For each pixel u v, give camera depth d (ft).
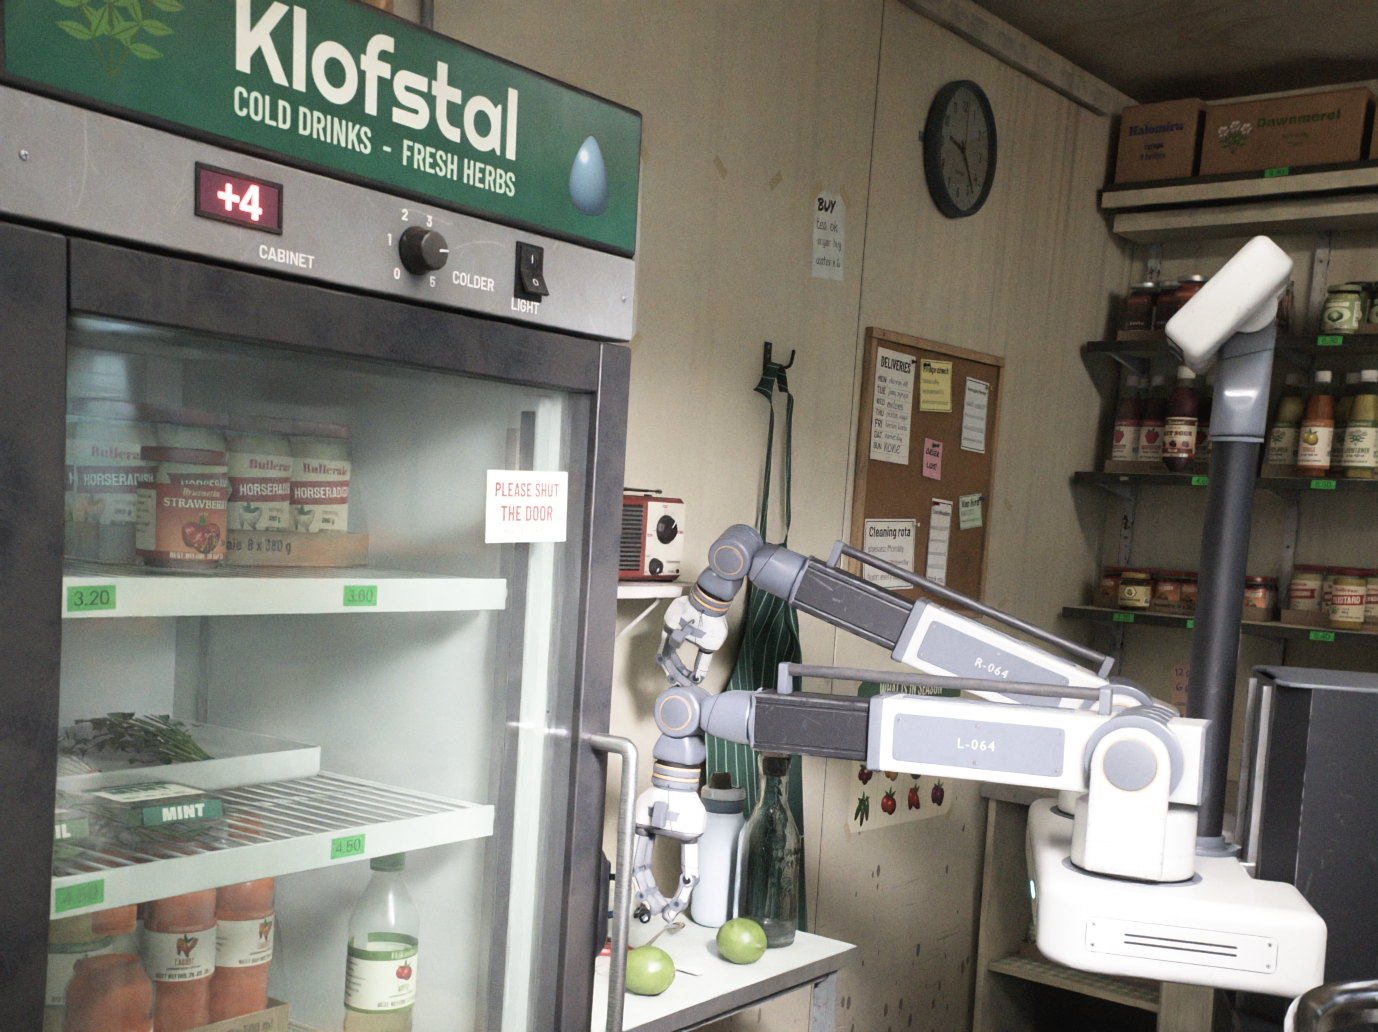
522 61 7.365
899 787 10.934
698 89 8.405
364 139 3.903
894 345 10.203
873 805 10.670
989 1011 12.139
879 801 10.730
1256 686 6.536
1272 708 6.159
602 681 4.820
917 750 6.110
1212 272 12.735
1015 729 5.966
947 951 11.768
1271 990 5.522
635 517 7.701
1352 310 11.441
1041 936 5.766
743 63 8.692
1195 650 6.383
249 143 3.649
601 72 7.795
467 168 4.178
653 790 6.590
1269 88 12.344
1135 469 12.591
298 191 3.764
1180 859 5.797
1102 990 11.536
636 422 8.266
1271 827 6.145
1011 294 11.500
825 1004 7.618
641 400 8.281
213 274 3.599
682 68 8.284
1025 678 6.973
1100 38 11.250
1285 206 11.850
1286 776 6.093
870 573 10.238
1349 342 11.364
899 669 10.774
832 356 9.705
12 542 3.290
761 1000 7.158
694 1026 6.756
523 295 4.378
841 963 7.545
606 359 4.685
